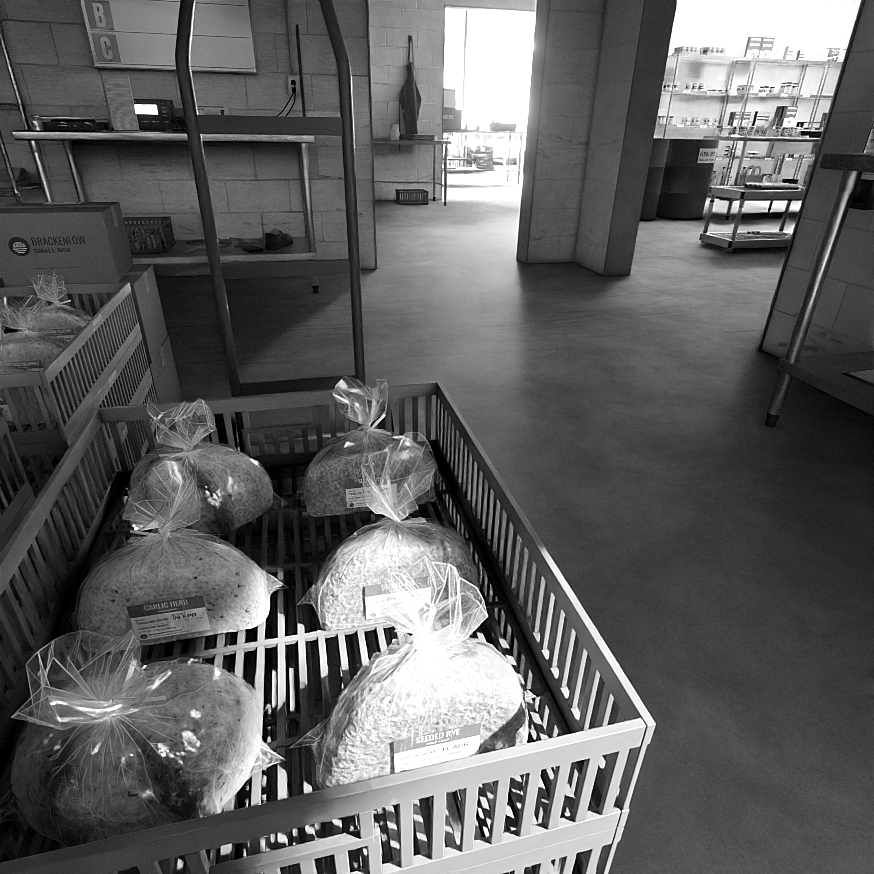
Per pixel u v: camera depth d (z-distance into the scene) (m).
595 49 3.935
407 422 2.071
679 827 0.881
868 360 1.992
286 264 1.358
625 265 4.179
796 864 0.839
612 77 3.831
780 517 1.595
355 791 0.375
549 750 0.404
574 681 0.541
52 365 1.023
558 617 0.563
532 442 1.954
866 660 1.166
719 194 5.091
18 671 0.582
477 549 0.796
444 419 0.955
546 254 4.534
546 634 0.605
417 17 7.278
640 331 3.049
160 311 2.035
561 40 3.860
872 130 2.024
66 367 1.086
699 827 0.882
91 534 0.790
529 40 17.541
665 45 3.552
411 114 7.659
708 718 1.046
